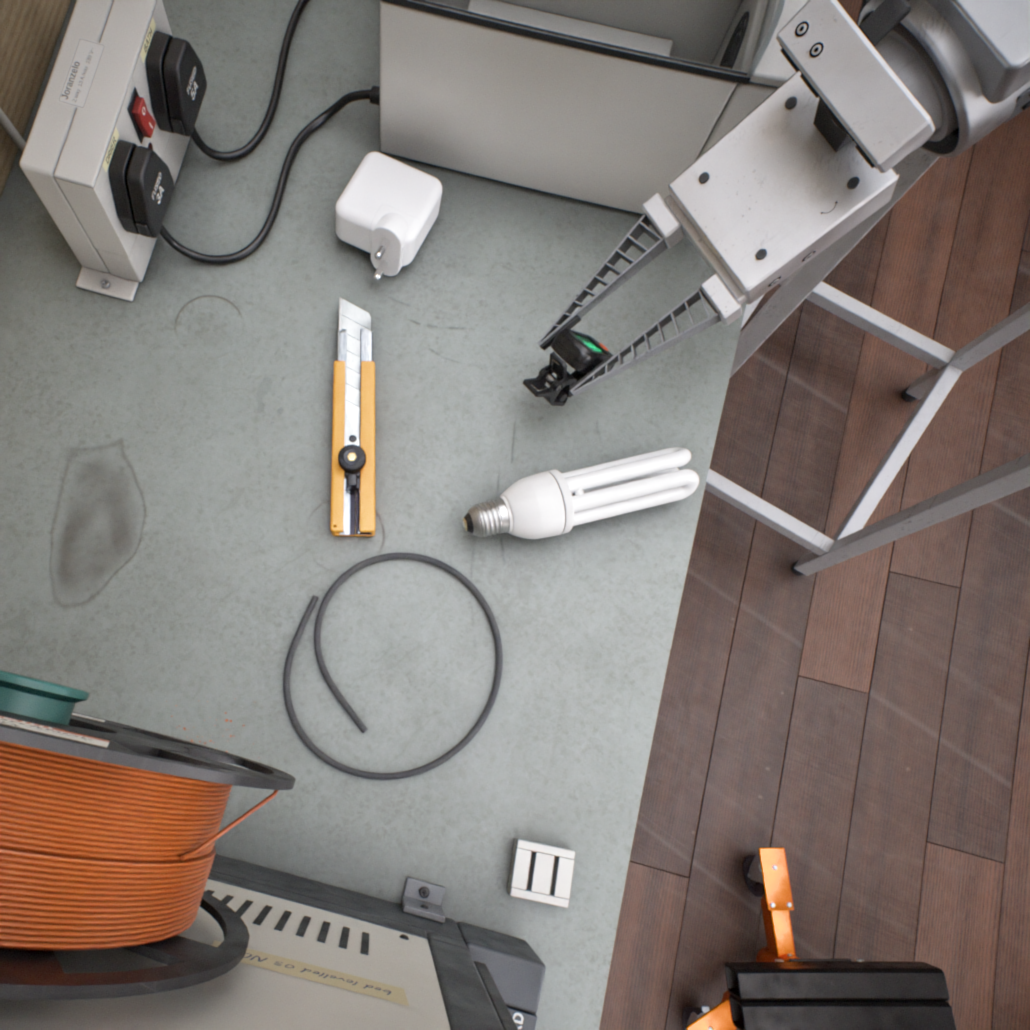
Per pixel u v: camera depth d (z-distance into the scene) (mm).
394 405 622
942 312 1637
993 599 1531
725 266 500
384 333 633
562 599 596
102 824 246
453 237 650
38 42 651
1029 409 1601
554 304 640
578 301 556
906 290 1645
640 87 544
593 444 619
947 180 1690
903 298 1642
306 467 612
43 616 587
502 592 596
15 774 233
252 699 578
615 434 621
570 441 619
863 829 1450
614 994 1391
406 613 592
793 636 1512
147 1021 245
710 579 1529
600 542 604
